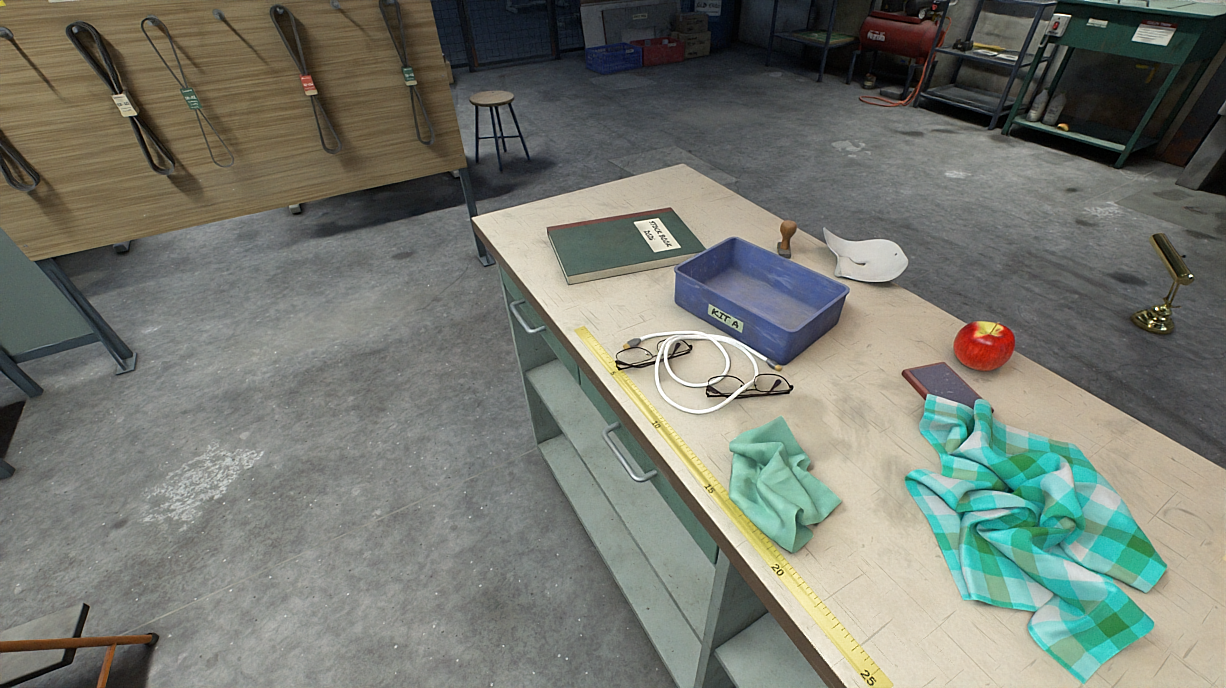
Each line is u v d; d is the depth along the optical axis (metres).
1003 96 4.091
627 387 0.814
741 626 0.944
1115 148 3.611
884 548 0.611
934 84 5.004
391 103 2.205
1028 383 0.811
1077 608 0.547
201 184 2.028
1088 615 0.517
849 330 0.914
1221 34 3.246
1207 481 0.674
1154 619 0.548
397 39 2.091
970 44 4.285
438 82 2.251
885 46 4.882
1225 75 3.332
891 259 1.046
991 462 0.645
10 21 1.574
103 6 1.651
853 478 0.684
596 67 5.768
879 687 0.504
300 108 2.055
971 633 0.540
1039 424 0.749
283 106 2.024
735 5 6.640
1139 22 3.294
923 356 0.861
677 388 0.812
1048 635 0.529
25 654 1.150
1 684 1.108
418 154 2.371
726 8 6.311
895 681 0.508
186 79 1.842
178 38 1.775
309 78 1.962
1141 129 3.461
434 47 2.171
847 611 0.558
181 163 1.963
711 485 0.678
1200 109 3.476
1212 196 3.300
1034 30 3.792
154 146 1.897
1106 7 3.391
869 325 0.924
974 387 0.806
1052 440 0.723
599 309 0.969
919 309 0.957
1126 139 3.737
